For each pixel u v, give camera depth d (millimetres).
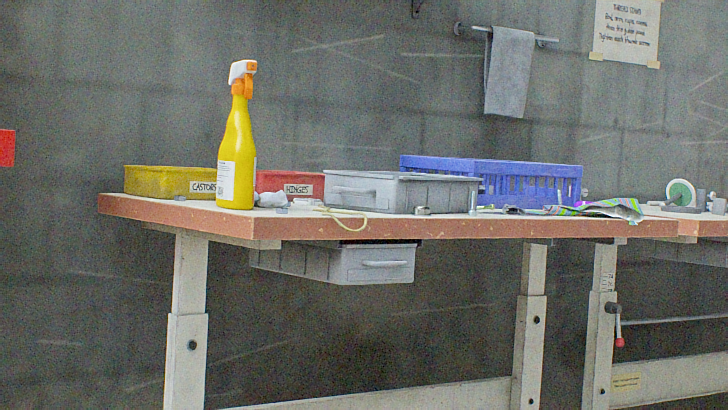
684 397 3466
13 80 2340
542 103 3325
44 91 2383
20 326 2390
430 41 3037
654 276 3717
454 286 3162
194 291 2354
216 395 2705
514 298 3315
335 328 2912
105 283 2504
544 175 2864
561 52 3358
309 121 2812
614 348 3618
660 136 3680
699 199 3275
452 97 3102
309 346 2865
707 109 3826
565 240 3433
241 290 2726
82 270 2468
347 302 2930
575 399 3519
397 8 2958
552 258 3404
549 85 3337
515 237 2444
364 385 2987
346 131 2885
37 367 2421
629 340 3662
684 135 3759
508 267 3289
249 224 2033
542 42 3292
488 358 3267
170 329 2347
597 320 3159
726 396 4027
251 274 2740
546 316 3407
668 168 3719
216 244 2673
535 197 2860
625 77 3549
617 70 3522
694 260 3103
